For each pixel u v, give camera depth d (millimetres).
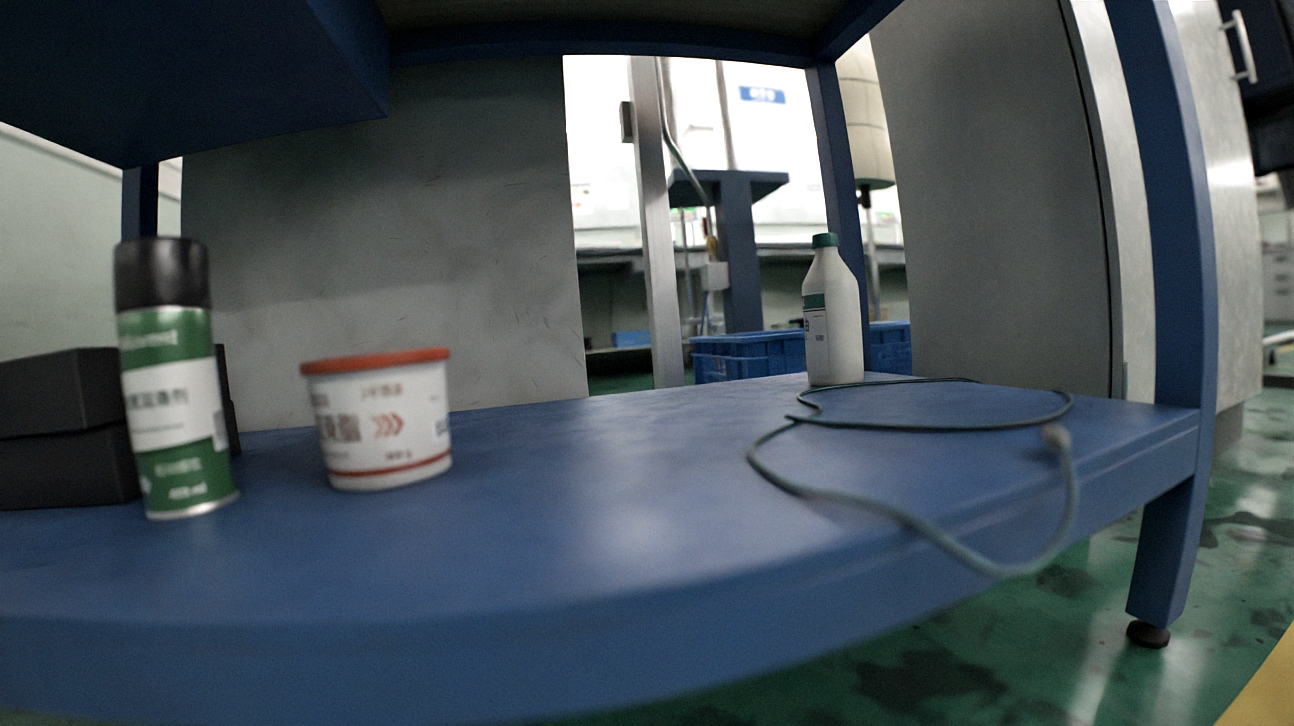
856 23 566
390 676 136
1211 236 233
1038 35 444
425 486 285
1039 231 518
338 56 363
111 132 344
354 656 133
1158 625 259
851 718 297
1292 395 774
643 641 153
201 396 238
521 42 582
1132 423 240
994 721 257
